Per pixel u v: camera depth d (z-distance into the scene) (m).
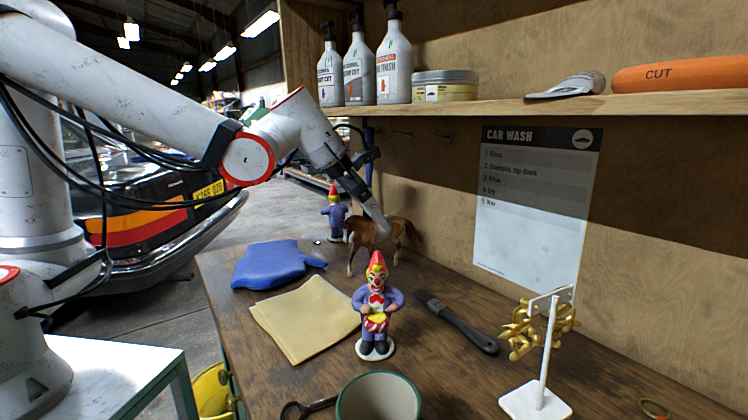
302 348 0.486
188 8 9.320
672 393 0.411
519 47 0.524
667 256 0.416
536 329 0.535
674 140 0.390
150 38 14.452
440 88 0.484
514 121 0.555
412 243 0.852
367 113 0.572
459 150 0.665
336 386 0.425
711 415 0.381
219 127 0.433
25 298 0.473
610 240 0.466
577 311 0.524
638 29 0.399
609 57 0.428
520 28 0.518
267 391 0.419
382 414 0.342
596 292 0.495
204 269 0.752
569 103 0.299
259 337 0.520
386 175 0.894
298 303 0.601
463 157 0.660
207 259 0.804
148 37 15.358
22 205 0.508
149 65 16.304
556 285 0.544
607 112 0.275
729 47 0.341
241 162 0.453
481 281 0.680
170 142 0.437
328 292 0.610
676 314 0.419
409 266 0.759
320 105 0.860
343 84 0.818
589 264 0.496
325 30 0.885
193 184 2.188
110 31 15.232
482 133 0.611
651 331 0.445
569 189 0.499
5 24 0.358
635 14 0.399
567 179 0.499
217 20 9.857
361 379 0.323
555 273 0.542
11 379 0.452
